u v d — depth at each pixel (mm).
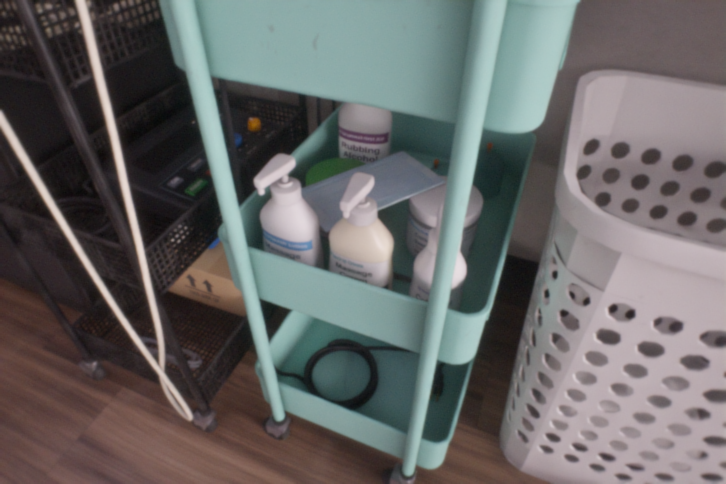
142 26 445
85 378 887
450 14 278
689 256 364
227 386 878
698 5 613
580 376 736
